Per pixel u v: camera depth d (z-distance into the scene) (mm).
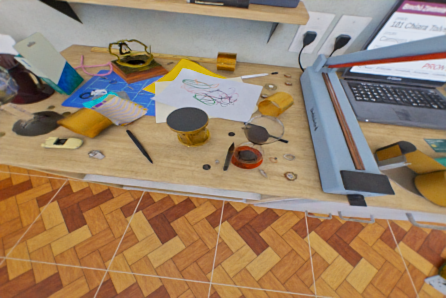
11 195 1040
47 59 362
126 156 328
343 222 1054
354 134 324
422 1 355
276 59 561
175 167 320
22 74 357
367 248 974
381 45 427
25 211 990
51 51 369
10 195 1039
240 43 521
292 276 876
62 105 399
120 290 806
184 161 329
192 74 500
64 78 407
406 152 317
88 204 1033
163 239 944
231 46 534
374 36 413
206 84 484
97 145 340
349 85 489
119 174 305
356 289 859
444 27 386
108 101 385
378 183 255
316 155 342
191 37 520
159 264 875
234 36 502
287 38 491
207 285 835
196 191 679
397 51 235
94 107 380
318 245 969
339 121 340
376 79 500
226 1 329
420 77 482
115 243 920
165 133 368
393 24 390
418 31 396
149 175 307
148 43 557
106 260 873
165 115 397
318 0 398
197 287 829
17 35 584
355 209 459
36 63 340
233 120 404
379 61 272
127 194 1083
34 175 1125
